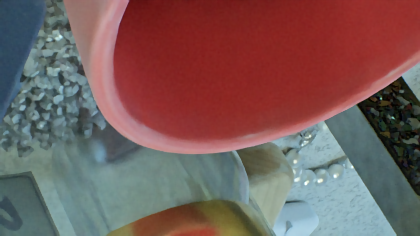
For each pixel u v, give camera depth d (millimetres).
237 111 233
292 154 470
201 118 226
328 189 538
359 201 575
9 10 51
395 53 240
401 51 239
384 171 277
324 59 243
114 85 187
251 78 239
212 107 230
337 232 600
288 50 244
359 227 611
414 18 238
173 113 220
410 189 268
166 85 224
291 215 515
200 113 227
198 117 226
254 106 236
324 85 241
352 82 241
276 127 235
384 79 240
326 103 240
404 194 271
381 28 241
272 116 236
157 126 212
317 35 245
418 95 496
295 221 514
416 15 238
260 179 408
